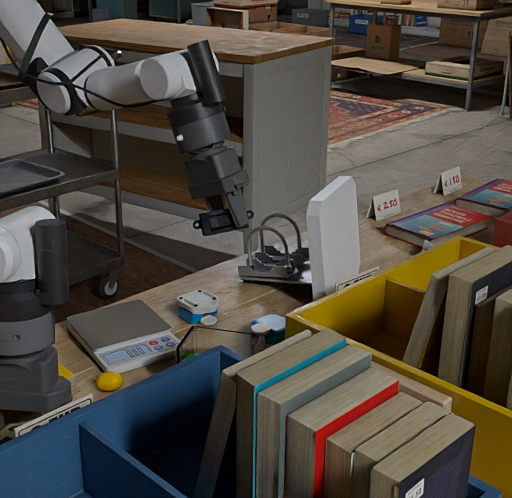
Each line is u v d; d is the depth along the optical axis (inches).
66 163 122.23
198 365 39.21
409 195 76.23
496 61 256.96
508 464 35.48
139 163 154.06
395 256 62.40
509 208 69.43
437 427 28.01
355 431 28.41
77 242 129.42
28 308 36.13
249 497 30.79
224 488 33.73
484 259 39.50
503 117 238.56
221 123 49.61
